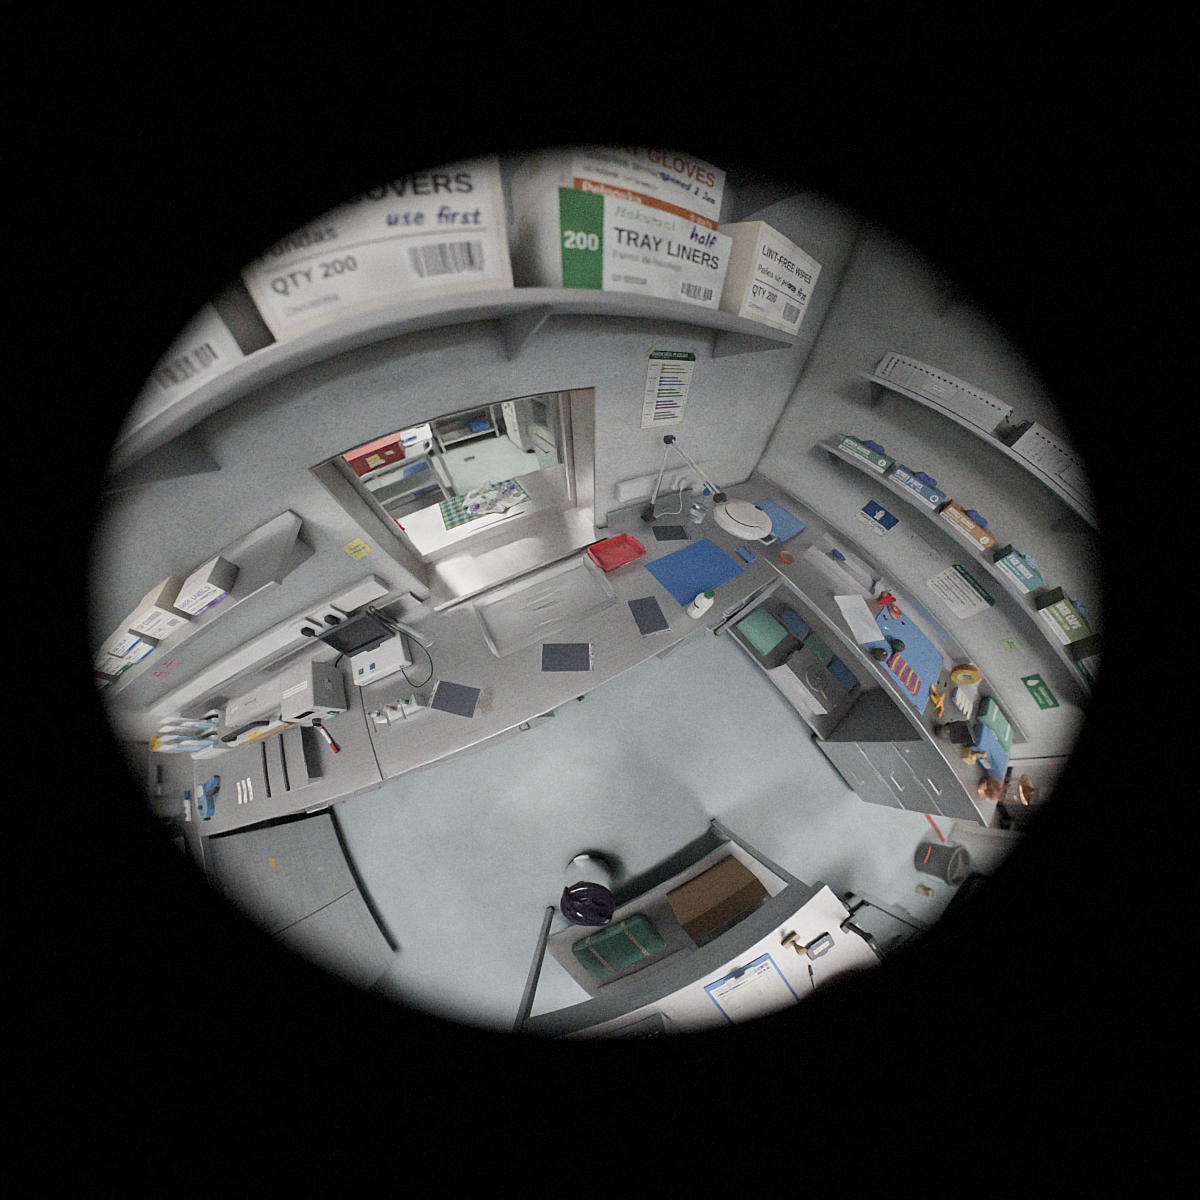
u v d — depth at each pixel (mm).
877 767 846
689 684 1631
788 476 1264
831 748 1136
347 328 139
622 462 919
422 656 824
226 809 351
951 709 616
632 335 500
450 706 730
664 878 920
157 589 208
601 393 633
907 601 919
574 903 645
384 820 1027
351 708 691
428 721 696
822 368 747
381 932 530
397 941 528
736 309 306
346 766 573
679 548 1126
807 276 243
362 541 626
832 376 737
